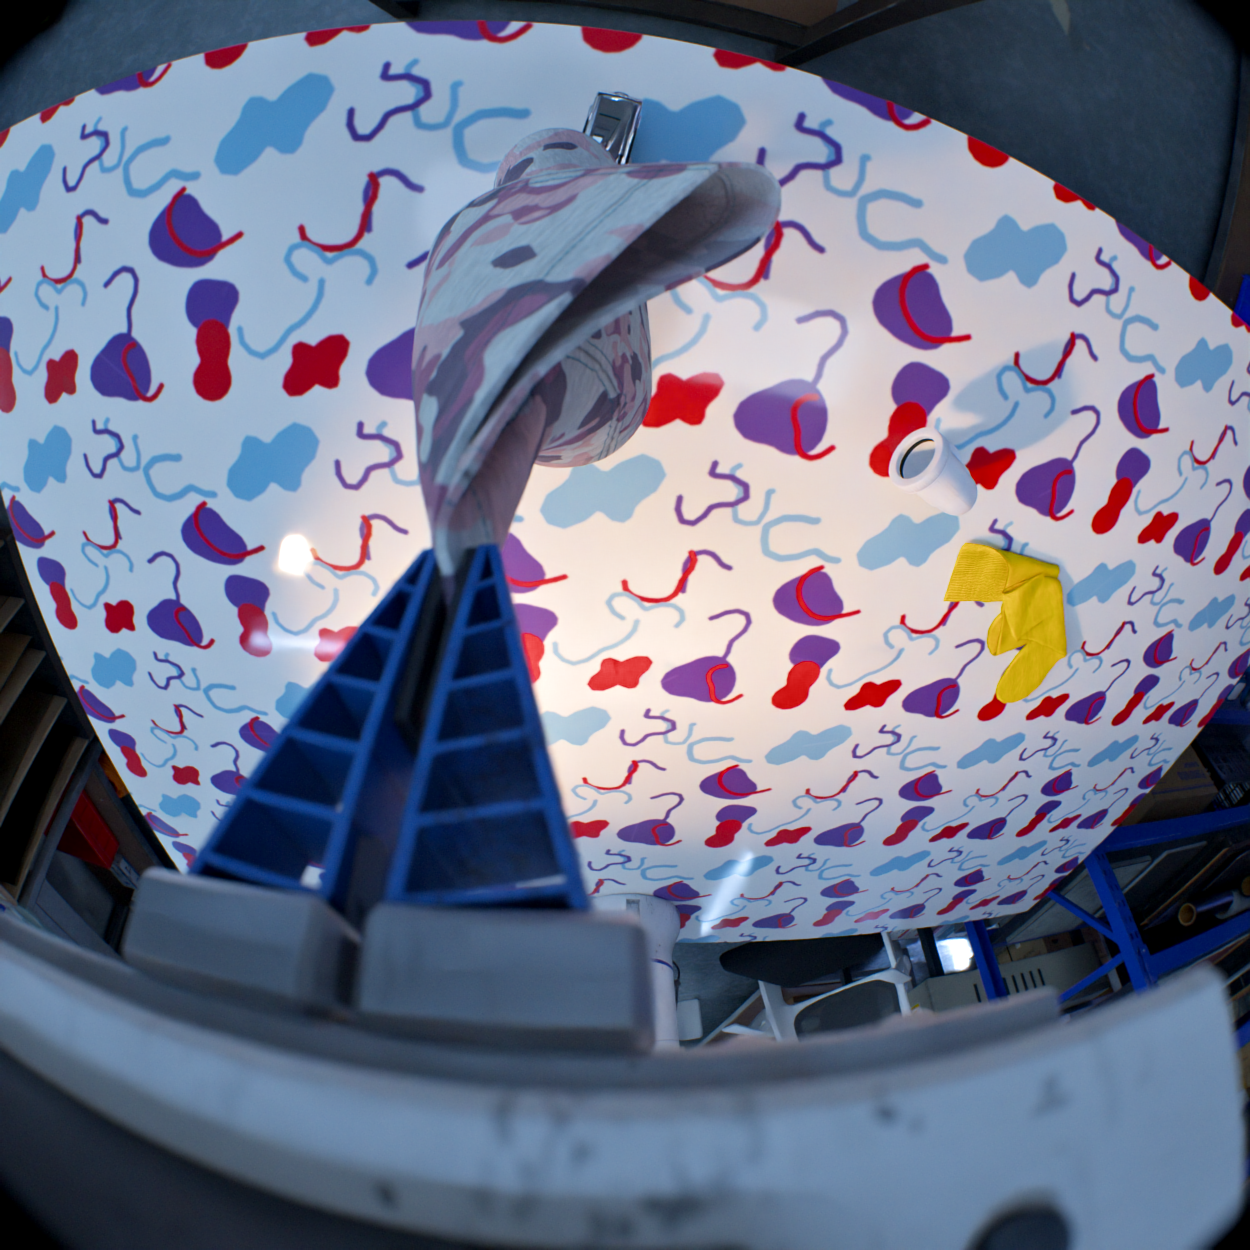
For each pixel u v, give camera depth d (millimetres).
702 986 3455
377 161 365
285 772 70
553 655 680
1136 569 642
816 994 3290
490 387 110
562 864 57
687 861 964
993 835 1013
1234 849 1442
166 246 372
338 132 343
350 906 58
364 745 69
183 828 895
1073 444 536
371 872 64
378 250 411
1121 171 884
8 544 1266
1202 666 775
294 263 407
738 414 521
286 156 348
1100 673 758
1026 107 834
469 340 132
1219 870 1519
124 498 517
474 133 361
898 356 487
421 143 361
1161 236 969
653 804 859
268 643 649
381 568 598
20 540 524
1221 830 1505
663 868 974
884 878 1066
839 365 493
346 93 323
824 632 679
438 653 88
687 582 629
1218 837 1502
